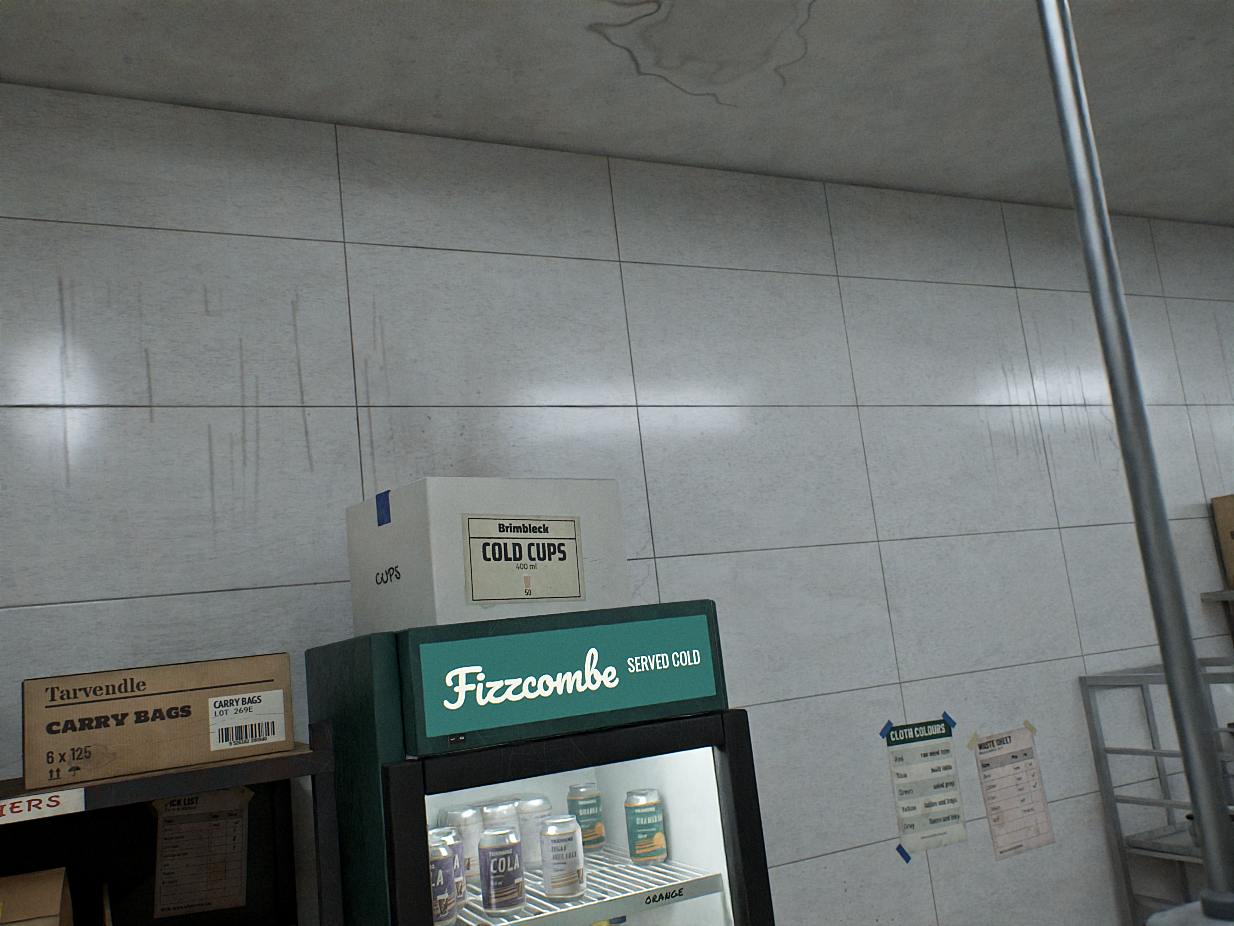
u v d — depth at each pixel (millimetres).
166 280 2058
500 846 1617
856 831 2503
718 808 1746
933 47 2243
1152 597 695
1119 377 713
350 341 2195
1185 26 2284
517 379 2346
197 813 1890
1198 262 3519
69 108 2043
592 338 2451
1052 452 3044
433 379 2259
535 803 1945
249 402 2081
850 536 2667
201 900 1867
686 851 1844
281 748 1636
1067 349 3158
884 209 2941
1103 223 729
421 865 1463
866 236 2892
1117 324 717
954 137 2683
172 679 1581
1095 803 2850
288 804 1937
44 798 1420
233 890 1892
